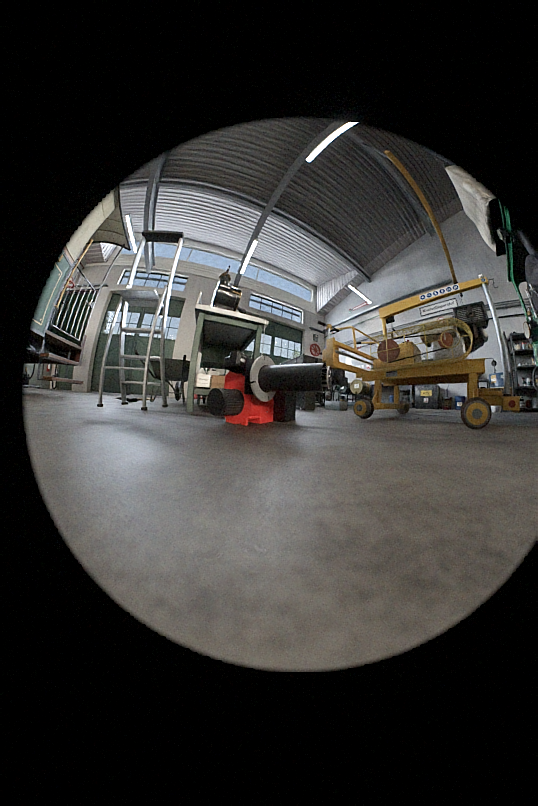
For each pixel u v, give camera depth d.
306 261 6.043
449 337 0.754
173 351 4.703
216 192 1.936
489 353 2.495
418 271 4.017
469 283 0.807
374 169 1.527
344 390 6.137
